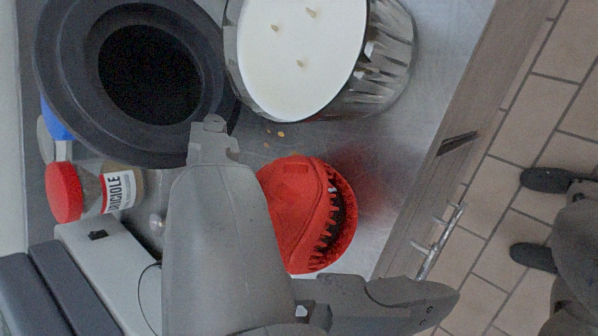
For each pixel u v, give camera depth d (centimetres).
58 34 18.9
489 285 100.8
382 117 23.1
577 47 81.0
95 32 21.5
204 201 11.2
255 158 31.6
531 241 92.5
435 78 20.6
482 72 35.0
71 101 19.6
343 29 15.9
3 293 35.8
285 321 9.5
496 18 20.2
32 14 45.5
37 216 57.7
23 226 58.3
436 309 14.2
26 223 56.8
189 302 9.2
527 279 94.4
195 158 16.3
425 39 20.6
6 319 35.9
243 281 9.7
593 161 82.1
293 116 18.6
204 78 27.0
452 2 19.4
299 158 21.8
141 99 31.8
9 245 57.8
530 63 87.2
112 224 49.9
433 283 15.0
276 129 29.4
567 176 82.1
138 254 45.5
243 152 32.6
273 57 18.9
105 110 20.2
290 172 20.6
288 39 18.1
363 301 12.4
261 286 9.8
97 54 21.5
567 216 45.6
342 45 16.1
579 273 36.6
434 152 23.7
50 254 41.9
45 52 18.9
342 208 23.1
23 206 55.8
